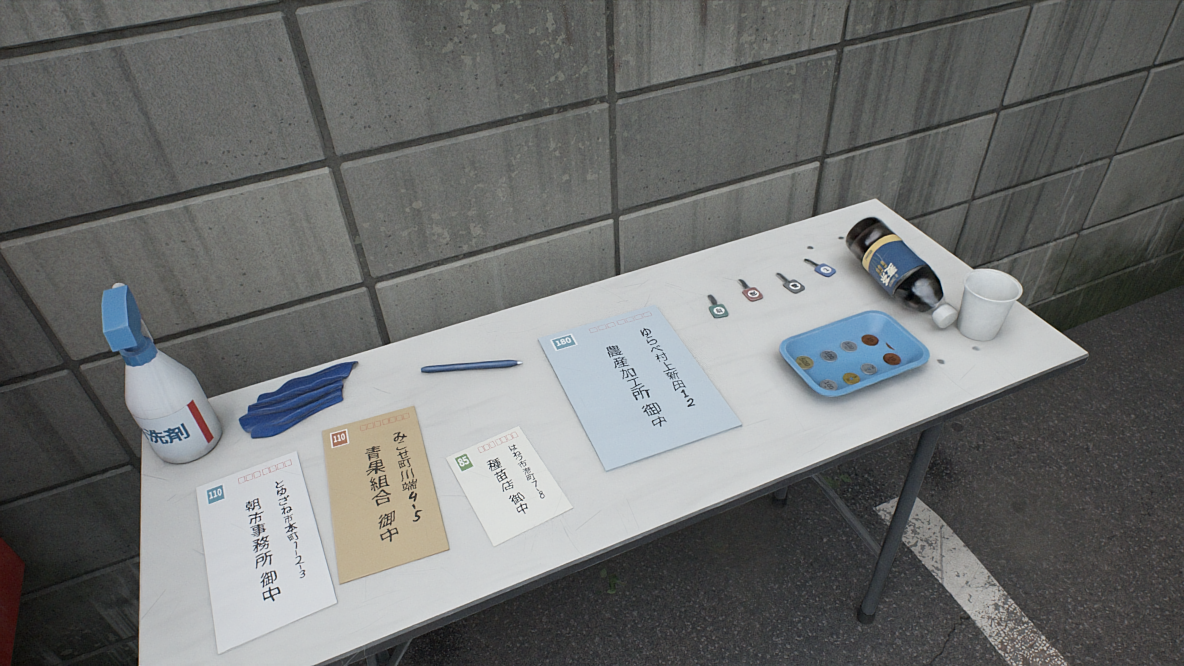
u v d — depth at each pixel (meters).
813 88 1.271
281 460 0.975
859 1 1.206
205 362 1.121
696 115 1.210
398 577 0.846
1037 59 1.443
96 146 0.897
